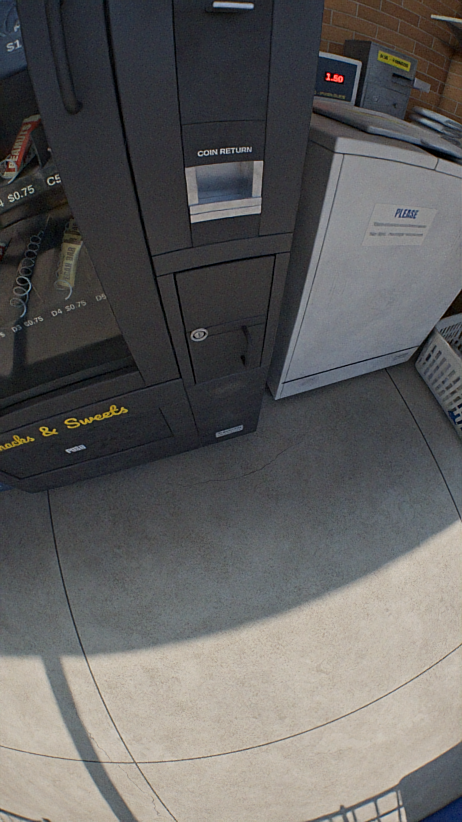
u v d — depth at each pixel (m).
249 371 0.666
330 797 0.379
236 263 0.387
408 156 0.346
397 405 1.137
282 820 0.318
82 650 0.705
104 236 0.286
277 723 0.600
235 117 0.204
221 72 0.155
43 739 0.472
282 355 0.886
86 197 0.236
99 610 0.781
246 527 0.929
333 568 0.861
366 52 0.397
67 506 0.941
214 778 0.467
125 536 0.905
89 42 0.092
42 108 0.133
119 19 0.079
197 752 0.534
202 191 0.312
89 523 0.919
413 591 0.803
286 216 0.337
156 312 0.424
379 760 0.461
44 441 0.633
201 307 0.444
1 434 0.542
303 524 0.932
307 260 0.558
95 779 0.403
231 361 0.604
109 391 0.557
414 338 1.019
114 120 0.174
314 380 1.064
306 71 0.161
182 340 0.501
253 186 0.287
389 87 0.507
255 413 0.894
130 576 0.844
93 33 0.084
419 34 0.333
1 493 0.943
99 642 0.727
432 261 0.630
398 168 0.370
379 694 0.626
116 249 0.308
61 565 0.842
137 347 0.477
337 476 1.006
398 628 0.744
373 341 0.938
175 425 0.790
